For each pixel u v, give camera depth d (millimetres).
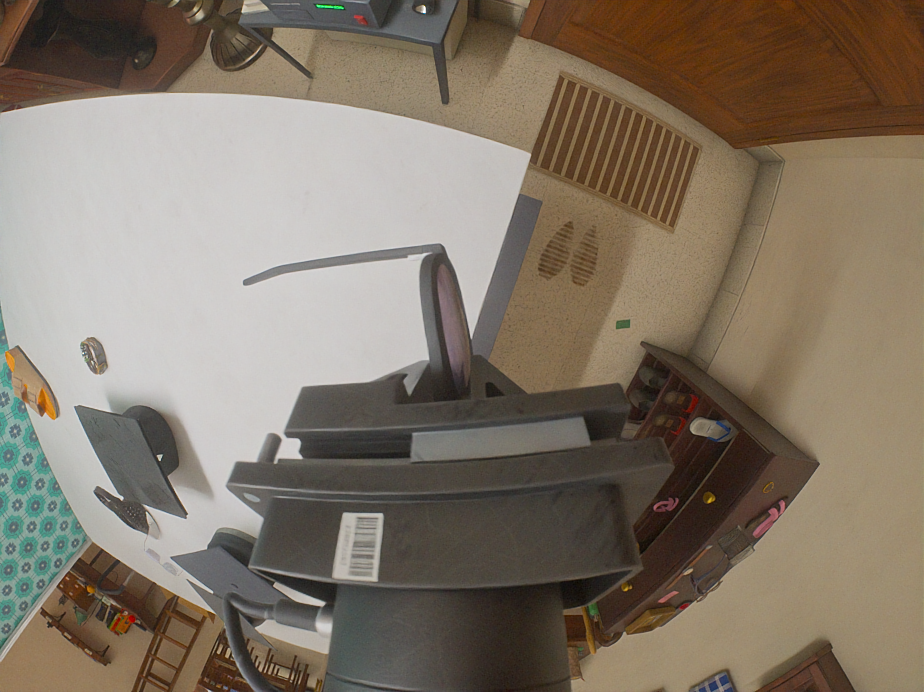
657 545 875
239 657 57
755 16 391
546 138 1112
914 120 254
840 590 392
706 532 716
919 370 373
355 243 393
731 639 632
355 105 1073
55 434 553
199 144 339
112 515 659
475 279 409
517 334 1388
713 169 1118
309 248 395
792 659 400
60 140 301
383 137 349
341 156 356
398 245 394
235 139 341
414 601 51
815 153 748
